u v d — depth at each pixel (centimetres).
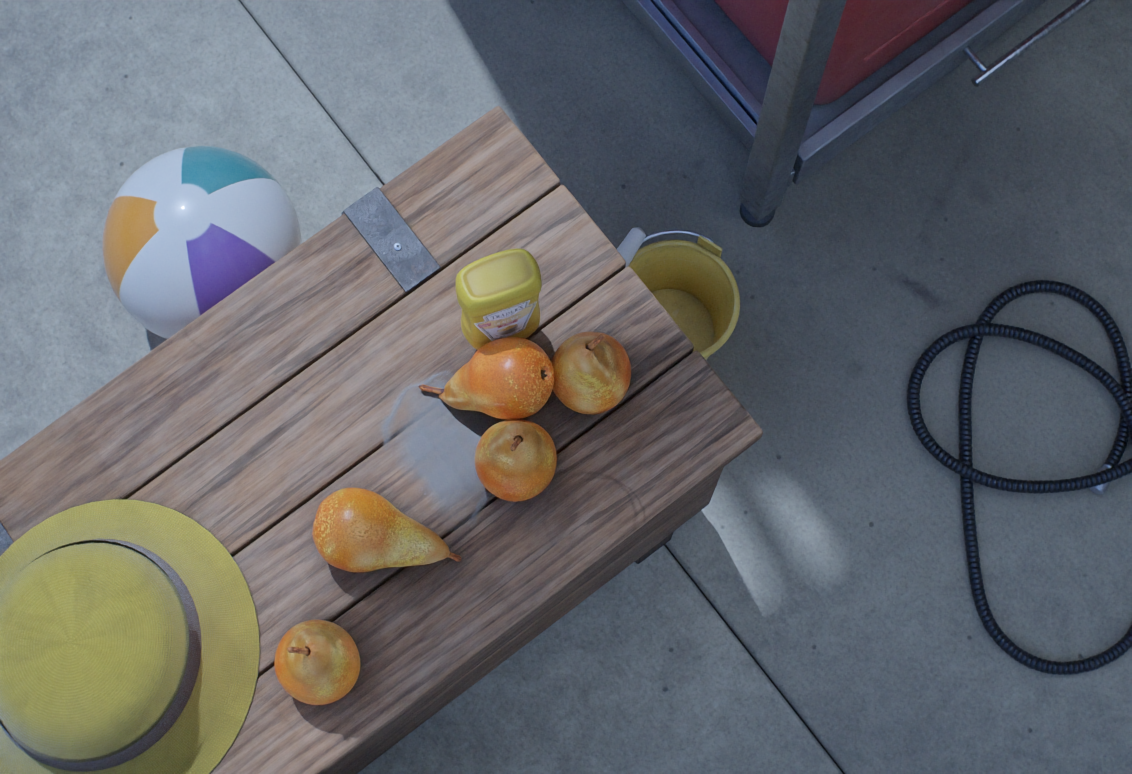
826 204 212.8
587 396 156.7
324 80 216.3
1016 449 205.5
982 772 196.1
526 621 178.9
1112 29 219.2
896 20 191.0
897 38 196.8
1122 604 201.0
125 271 191.1
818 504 203.6
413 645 157.2
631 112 215.6
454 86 216.2
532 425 156.0
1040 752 196.7
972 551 200.9
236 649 155.5
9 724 145.2
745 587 201.1
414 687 156.3
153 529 157.4
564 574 158.9
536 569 159.0
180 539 157.8
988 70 204.4
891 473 204.6
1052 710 197.9
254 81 216.2
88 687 144.2
